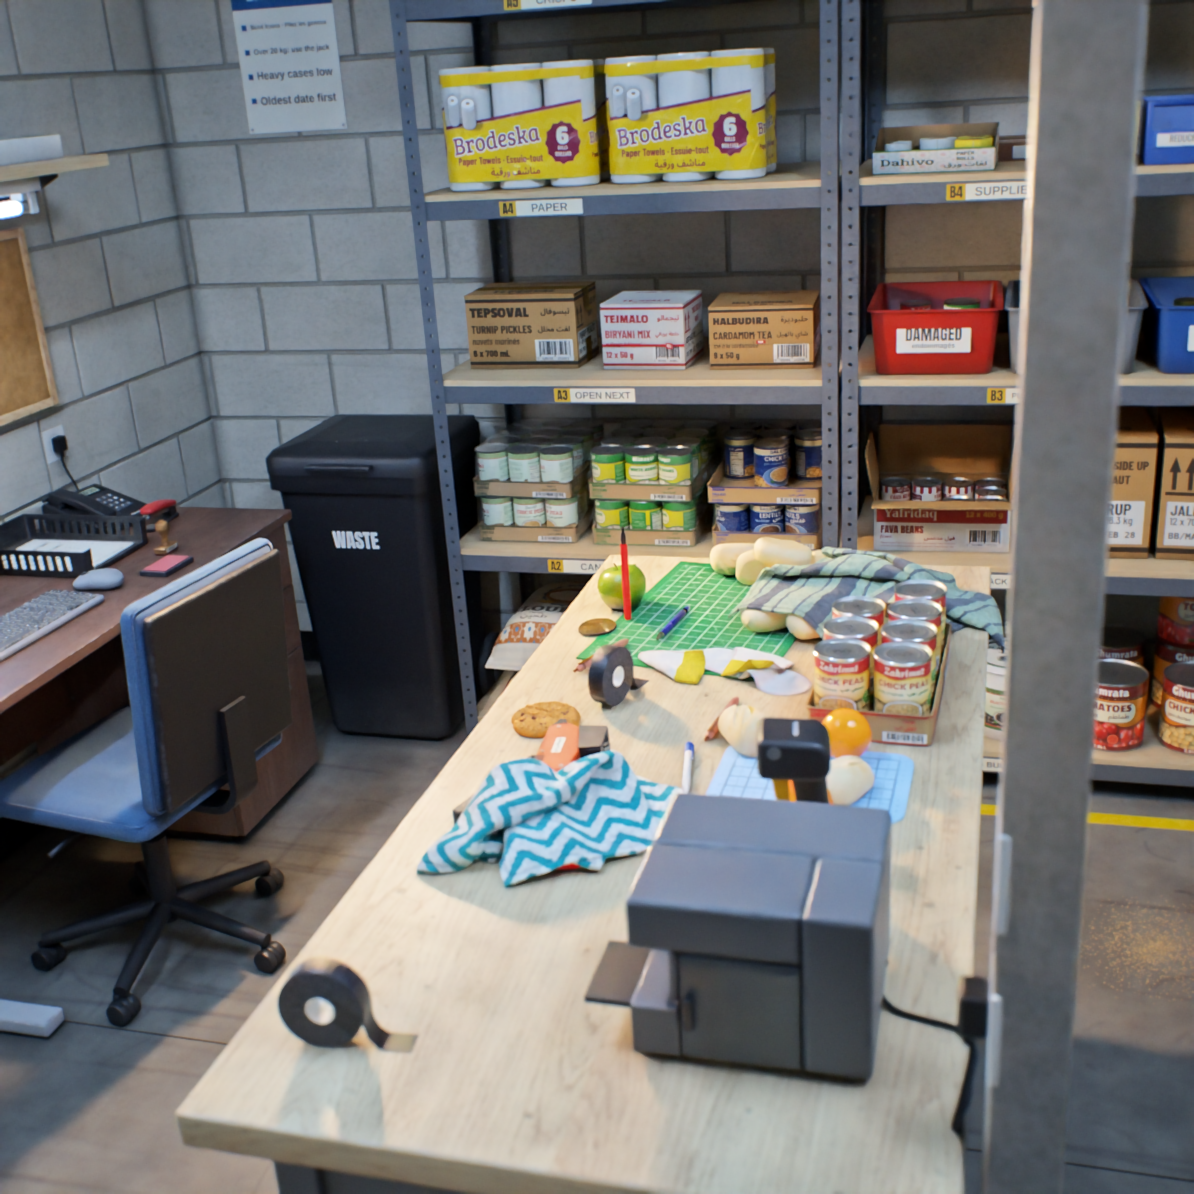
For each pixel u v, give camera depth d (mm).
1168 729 3361
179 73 3934
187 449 4187
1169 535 3203
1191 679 3328
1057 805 990
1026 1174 1111
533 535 3618
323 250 4012
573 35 3613
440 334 4010
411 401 4110
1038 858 1009
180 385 4138
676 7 3492
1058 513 915
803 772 1435
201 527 3451
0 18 3342
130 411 3905
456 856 1582
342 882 3269
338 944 1475
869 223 3569
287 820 3559
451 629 3849
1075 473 903
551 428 3775
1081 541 918
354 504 3641
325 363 4140
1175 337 3002
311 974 1290
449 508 3570
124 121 3825
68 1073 2690
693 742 1858
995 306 3277
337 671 3889
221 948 3049
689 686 2024
